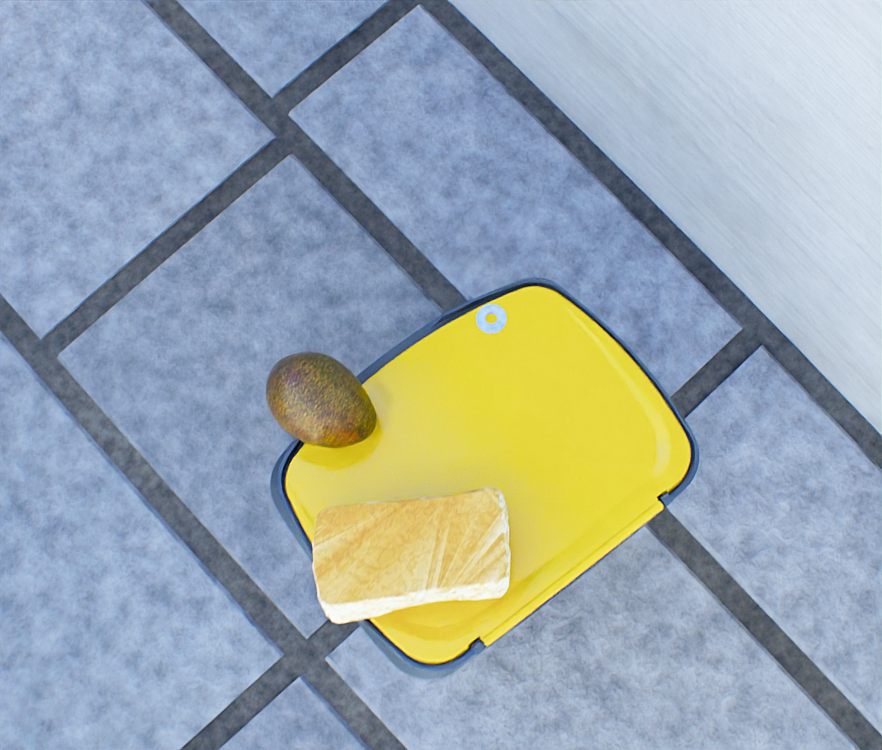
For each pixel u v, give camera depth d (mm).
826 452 1771
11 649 1703
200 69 1860
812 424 1778
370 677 1705
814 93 1338
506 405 1295
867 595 1735
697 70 1491
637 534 1746
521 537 1257
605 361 1302
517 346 1312
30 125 1841
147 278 1801
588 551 1244
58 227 1813
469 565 1195
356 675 1705
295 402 1233
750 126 1487
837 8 1206
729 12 1355
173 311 1793
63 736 1683
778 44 1326
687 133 1619
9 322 1792
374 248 1814
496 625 1230
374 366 1332
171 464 1753
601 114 1772
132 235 1812
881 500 1760
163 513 1747
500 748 1691
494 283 1807
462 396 1301
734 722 1701
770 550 1745
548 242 1820
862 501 1759
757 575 1738
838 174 1411
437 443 1288
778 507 1756
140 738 1685
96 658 1703
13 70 1856
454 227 1822
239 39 1870
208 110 1848
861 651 1721
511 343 1313
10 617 1711
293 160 1836
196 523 1745
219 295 1798
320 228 1818
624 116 1722
